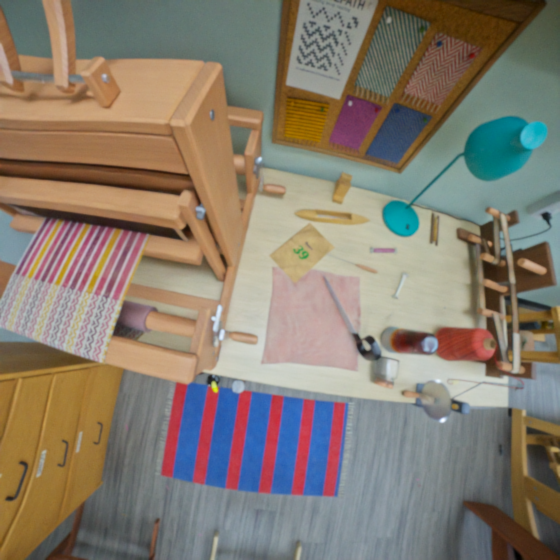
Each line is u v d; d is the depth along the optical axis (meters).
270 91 0.485
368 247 0.674
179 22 0.347
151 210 0.271
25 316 0.312
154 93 0.173
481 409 1.250
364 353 0.563
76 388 0.794
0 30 0.134
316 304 0.611
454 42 0.293
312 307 0.608
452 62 0.321
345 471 1.112
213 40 0.381
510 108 0.367
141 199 0.274
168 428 1.107
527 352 0.816
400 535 1.008
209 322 0.388
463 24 0.271
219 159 0.265
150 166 0.223
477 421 1.226
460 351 0.501
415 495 1.082
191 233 0.398
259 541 0.970
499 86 0.339
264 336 0.577
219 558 0.925
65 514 0.711
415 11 0.272
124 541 0.903
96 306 0.331
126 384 1.154
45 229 0.373
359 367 0.572
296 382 0.551
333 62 0.386
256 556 0.942
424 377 0.576
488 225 0.677
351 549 0.977
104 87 0.151
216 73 0.190
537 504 0.958
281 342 0.575
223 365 0.549
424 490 1.091
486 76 0.331
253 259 0.634
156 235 0.389
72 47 0.138
